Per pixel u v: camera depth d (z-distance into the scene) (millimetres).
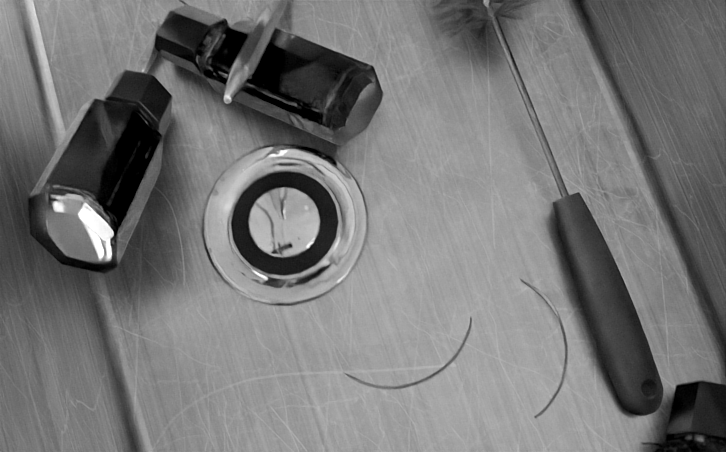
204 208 515
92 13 547
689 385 458
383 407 487
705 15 396
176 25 509
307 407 489
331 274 503
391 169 516
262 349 497
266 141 523
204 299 505
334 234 509
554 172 490
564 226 482
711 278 471
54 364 415
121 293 508
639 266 497
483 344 492
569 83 523
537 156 514
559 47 528
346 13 539
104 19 546
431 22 535
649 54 462
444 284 500
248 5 543
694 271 489
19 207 439
